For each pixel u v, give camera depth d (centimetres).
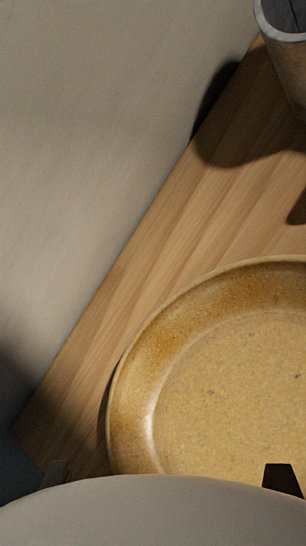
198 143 26.1
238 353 24.6
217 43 23.4
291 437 23.1
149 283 28.2
